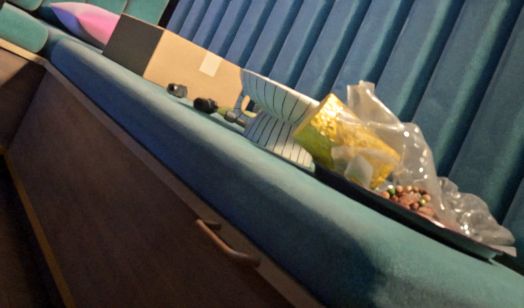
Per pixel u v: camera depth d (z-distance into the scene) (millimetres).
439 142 1160
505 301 648
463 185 1072
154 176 1060
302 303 635
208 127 980
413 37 1333
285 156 1051
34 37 1933
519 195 980
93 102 1436
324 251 636
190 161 943
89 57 1604
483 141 1076
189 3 2433
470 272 646
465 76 1173
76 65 1641
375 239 608
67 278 1172
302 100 1011
